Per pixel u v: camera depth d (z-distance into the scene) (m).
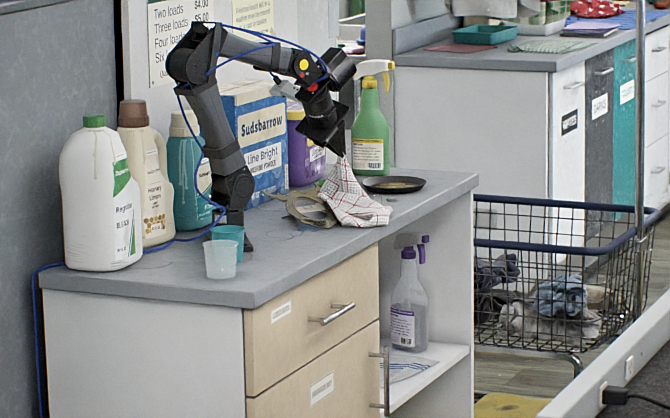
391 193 4.399
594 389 2.700
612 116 7.363
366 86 4.587
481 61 6.695
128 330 3.682
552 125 6.670
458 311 4.698
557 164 6.741
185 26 4.248
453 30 7.130
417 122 6.845
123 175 3.704
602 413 2.735
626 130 7.564
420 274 4.719
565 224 6.876
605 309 5.141
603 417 2.717
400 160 6.899
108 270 3.711
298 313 3.759
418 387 4.400
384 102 6.870
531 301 5.140
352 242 3.951
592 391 2.691
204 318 3.609
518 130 6.701
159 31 4.141
